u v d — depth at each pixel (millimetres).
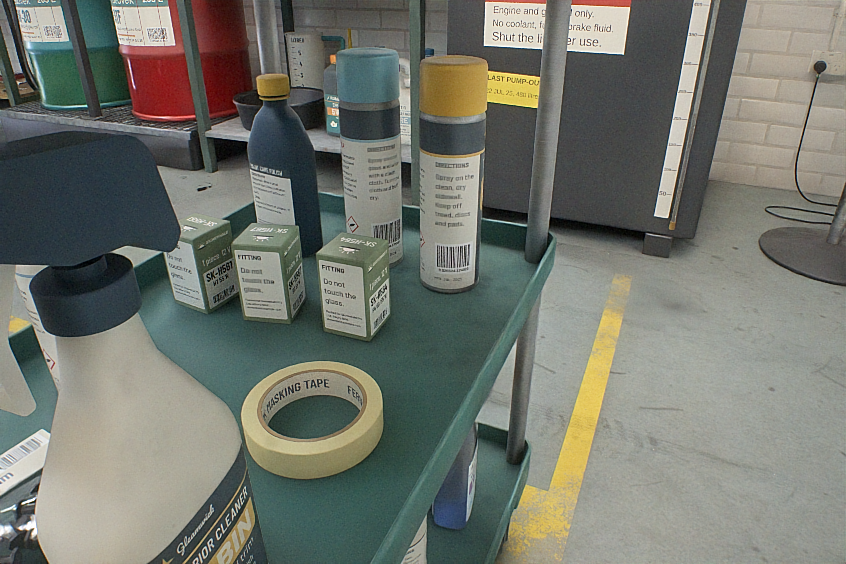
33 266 407
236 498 280
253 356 531
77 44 2510
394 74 588
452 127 544
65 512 215
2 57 2939
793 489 997
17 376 182
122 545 217
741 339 1399
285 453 396
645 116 1624
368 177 623
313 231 697
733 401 1203
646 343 1388
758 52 2142
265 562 325
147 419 224
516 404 795
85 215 192
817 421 1146
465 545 731
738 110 2256
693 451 1081
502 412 1181
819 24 2025
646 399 1212
